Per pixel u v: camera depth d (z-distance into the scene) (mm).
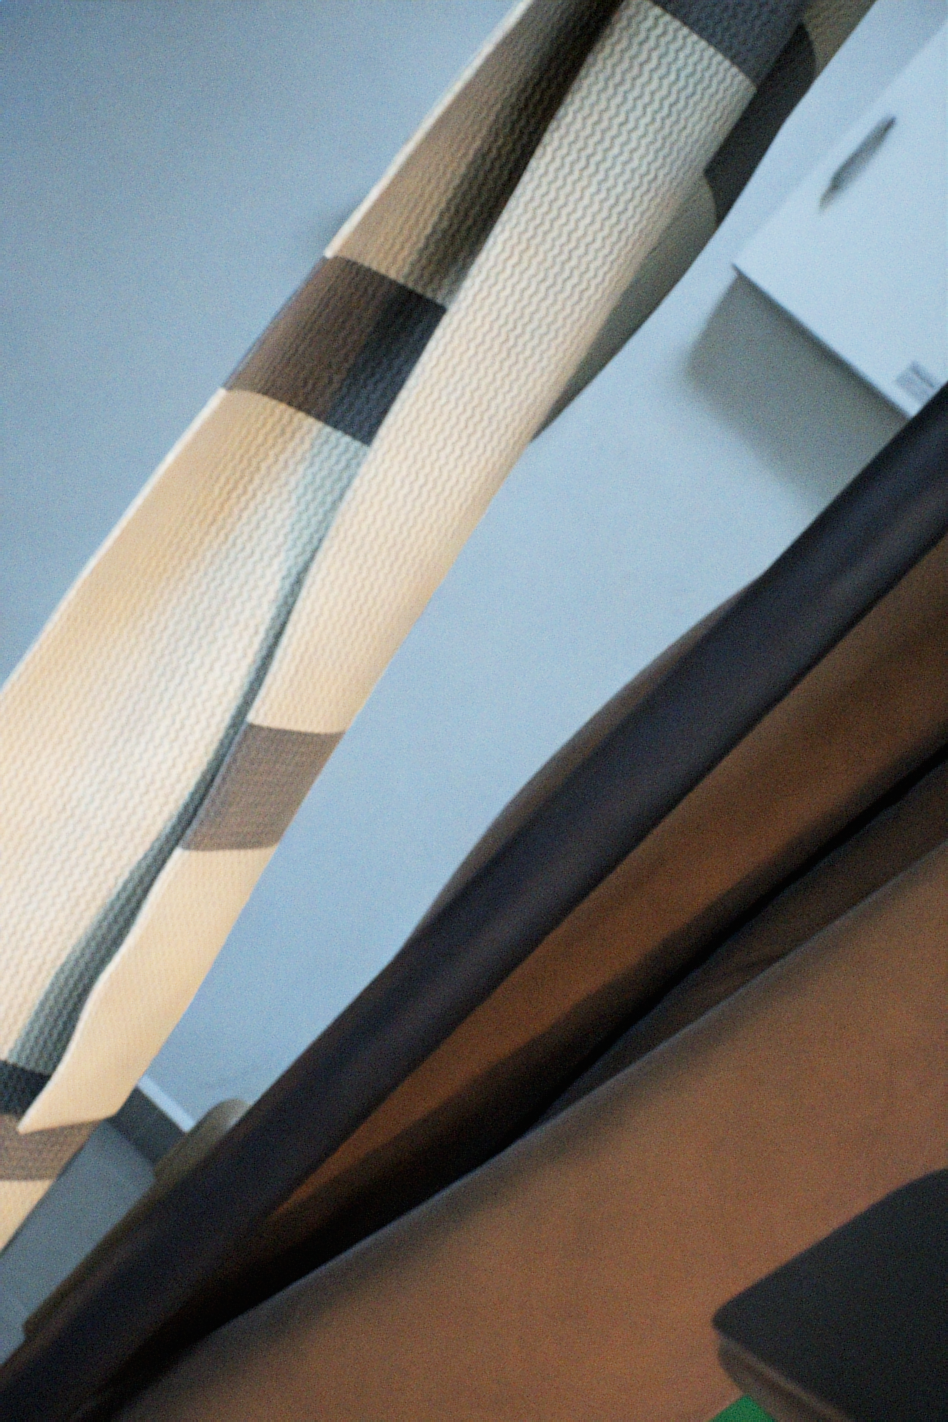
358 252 528
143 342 2084
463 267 539
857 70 1844
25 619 2175
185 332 2069
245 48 2002
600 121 511
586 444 1971
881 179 1756
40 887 578
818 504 1918
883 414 1888
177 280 2062
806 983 552
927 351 1769
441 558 564
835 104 1854
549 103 528
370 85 1973
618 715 636
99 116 2057
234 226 2036
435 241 538
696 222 607
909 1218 70
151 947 577
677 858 598
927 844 582
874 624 590
